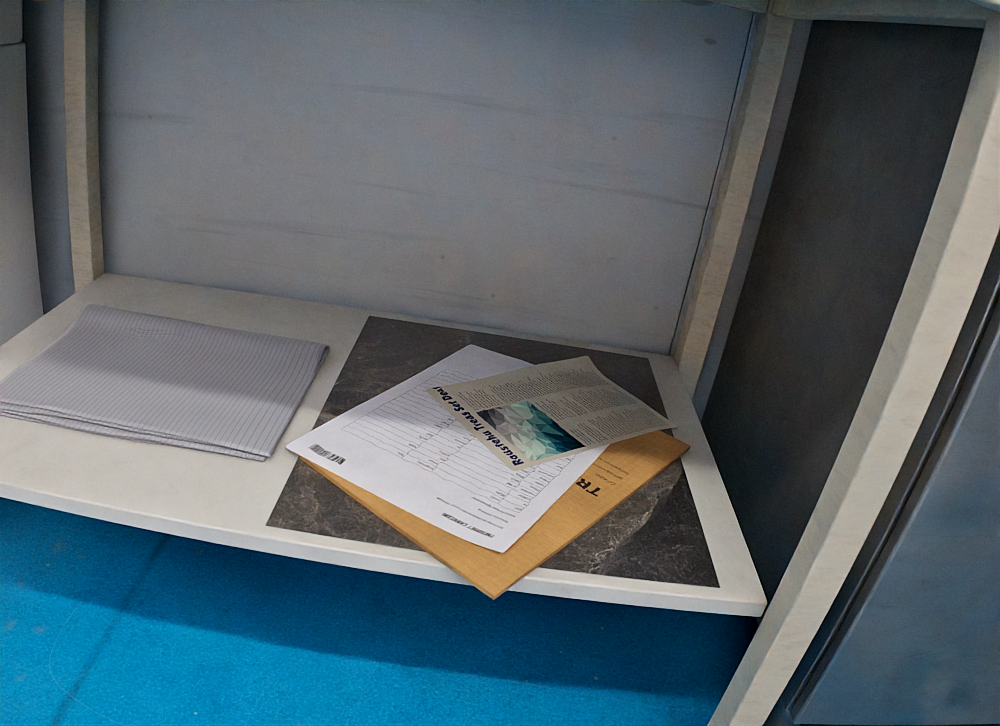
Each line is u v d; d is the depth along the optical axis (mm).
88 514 501
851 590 514
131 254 882
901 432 411
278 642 677
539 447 653
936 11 381
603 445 672
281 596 732
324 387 701
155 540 768
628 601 517
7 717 531
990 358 402
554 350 855
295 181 836
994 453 432
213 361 699
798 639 492
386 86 783
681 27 742
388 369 751
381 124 803
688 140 799
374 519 537
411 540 523
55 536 738
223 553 772
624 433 698
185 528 502
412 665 682
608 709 666
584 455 653
